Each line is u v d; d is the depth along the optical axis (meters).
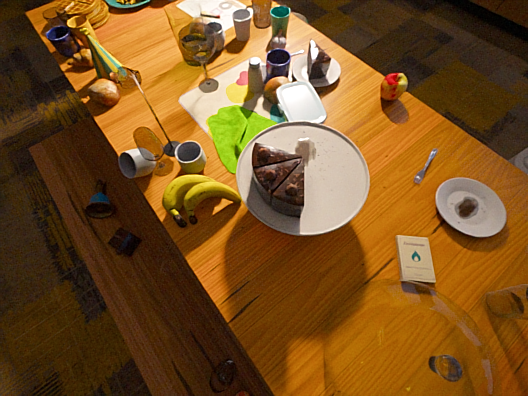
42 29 1.101
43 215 1.544
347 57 0.965
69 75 0.971
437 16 2.242
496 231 0.645
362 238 0.668
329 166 0.640
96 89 0.853
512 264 0.629
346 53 0.975
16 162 1.717
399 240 0.646
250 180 0.630
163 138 0.829
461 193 0.707
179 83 0.934
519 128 1.706
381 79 0.911
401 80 0.810
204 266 0.650
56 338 1.258
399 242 0.644
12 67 2.131
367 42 2.124
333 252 0.655
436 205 0.701
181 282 0.916
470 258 0.638
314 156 0.653
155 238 0.989
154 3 1.158
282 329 0.584
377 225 0.682
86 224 1.023
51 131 1.822
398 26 2.200
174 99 0.901
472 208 0.686
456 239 0.660
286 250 0.661
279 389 0.537
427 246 0.638
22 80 2.059
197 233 0.688
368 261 0.643
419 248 0.636
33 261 1.425
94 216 1.012
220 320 0.860
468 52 2.035
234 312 0.603
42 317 1.301
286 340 0.575
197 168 0.727
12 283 1.378
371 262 0.642
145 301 0.893
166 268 0.939
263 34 1.039
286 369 0.552
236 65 0.965
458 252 0.645
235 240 0.677
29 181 1.650
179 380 0.792
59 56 1.021
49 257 1.432
